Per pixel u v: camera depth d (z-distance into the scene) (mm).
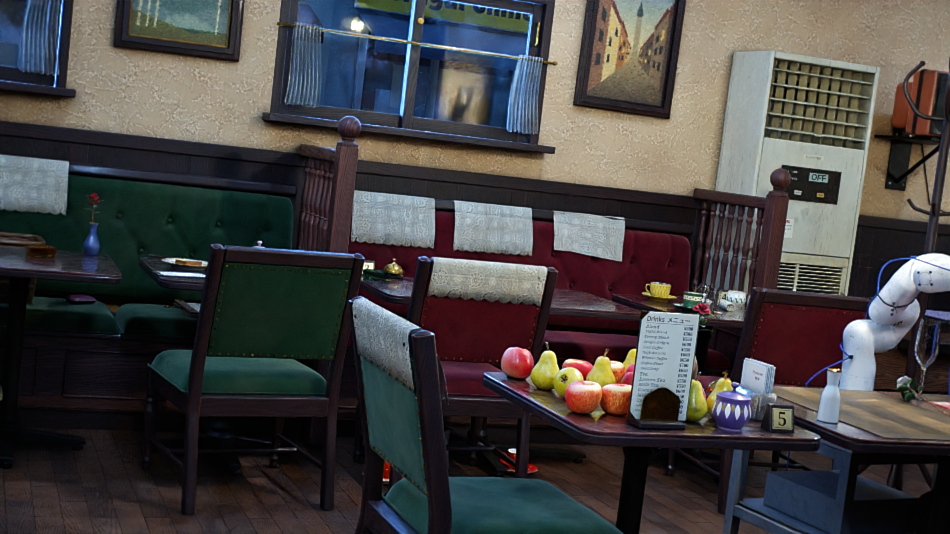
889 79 6409
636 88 5930
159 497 4027
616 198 5958
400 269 5010
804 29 6209
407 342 2589
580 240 5806
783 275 5952
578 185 5884
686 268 6008
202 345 3865
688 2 5981
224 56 5266
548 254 5754
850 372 3778
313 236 5170
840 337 4636
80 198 5052
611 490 4763
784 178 5446
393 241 5491
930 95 6010
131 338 4727
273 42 5356
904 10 6389
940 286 3529
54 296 5138
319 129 5466
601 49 5847
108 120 5171
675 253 5987
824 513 3686
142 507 3906
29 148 5076
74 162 5137
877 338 3763
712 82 6075
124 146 5185
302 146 5366
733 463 3928
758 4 6107
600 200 5946
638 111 5932
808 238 5970
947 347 5882
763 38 6139
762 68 5840
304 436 5005
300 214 5383
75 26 5085
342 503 4193
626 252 5891
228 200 5260
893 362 5962
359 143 5533
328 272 3967
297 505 4113
